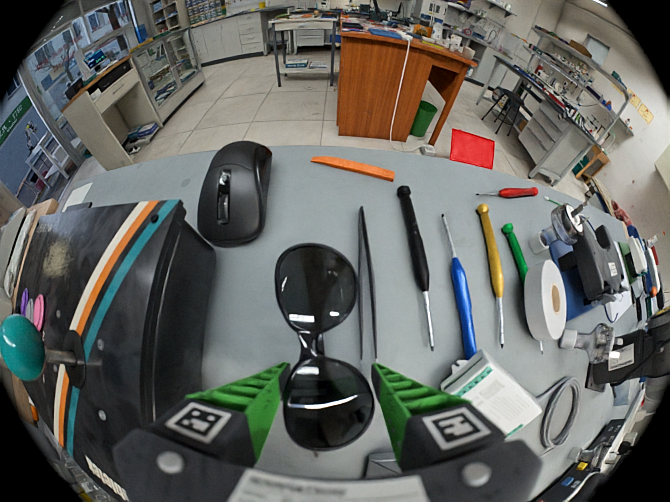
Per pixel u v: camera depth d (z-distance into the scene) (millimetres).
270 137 1386
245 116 1531
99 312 62
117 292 68
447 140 1518
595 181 1324
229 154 149
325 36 2482
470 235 174
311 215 173
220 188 142
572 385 92
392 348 130
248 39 2172
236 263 151
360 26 818
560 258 157
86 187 185
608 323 123
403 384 82
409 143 1436
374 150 216
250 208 147
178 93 1563
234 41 2151
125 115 1217
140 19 1133
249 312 136
